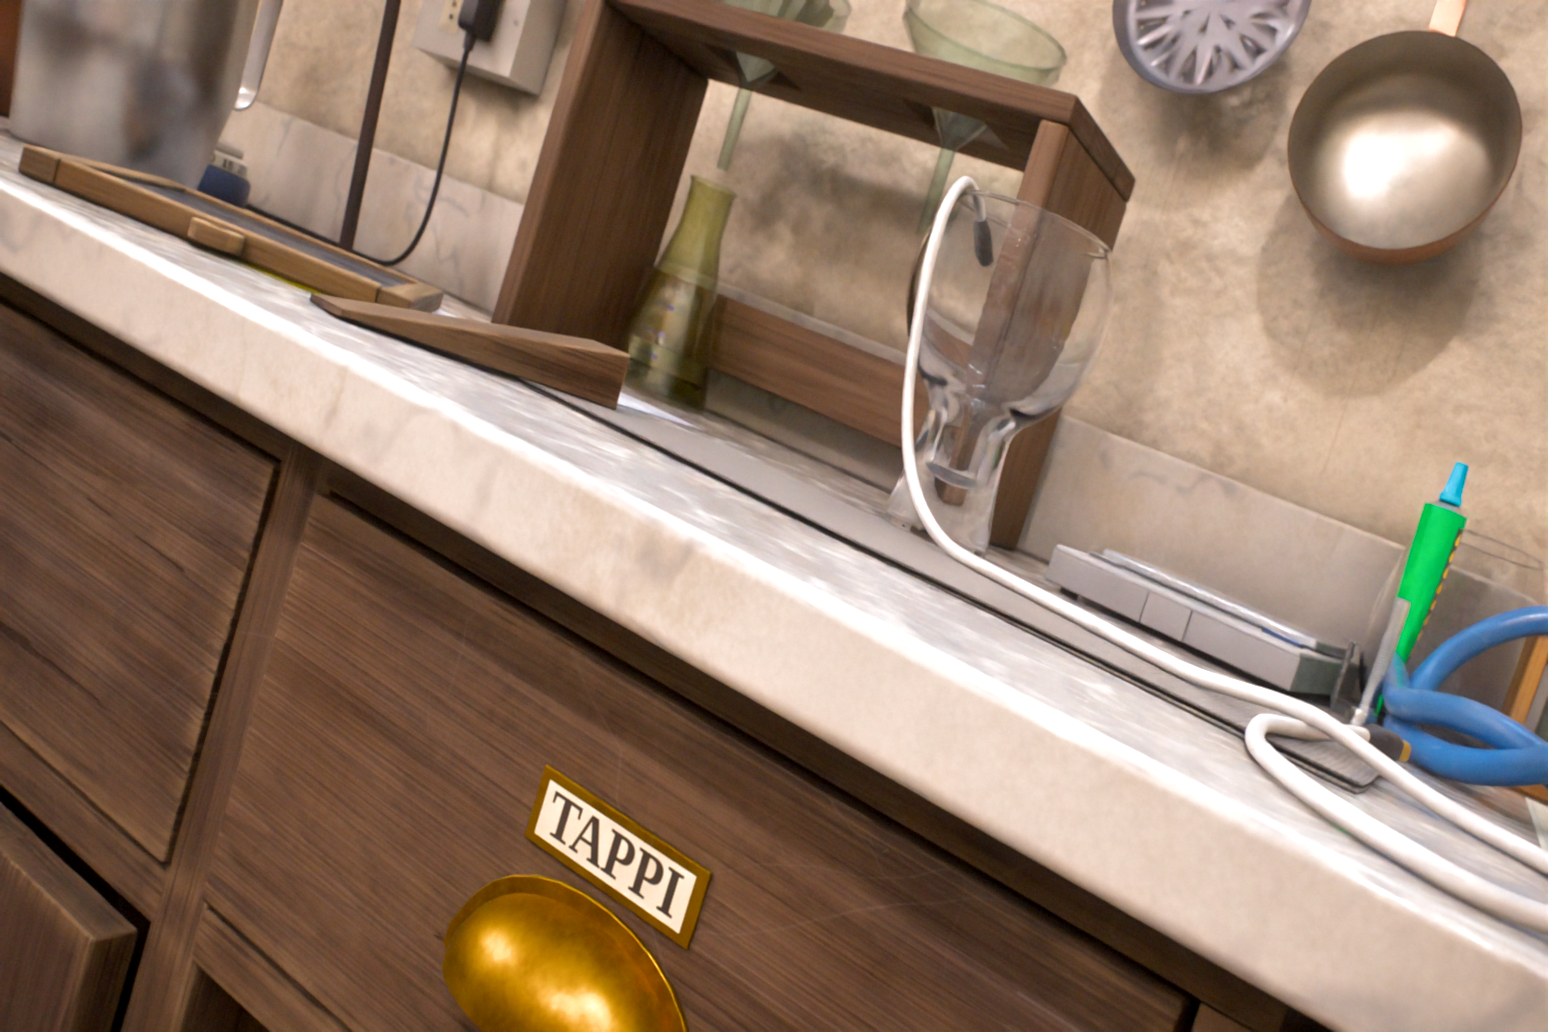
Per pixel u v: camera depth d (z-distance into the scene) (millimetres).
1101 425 948
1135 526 907
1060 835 315
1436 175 837
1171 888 302
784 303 1081
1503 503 823
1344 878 285
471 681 445
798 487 639
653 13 924
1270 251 903
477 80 1263
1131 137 955
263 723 490
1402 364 857
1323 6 900
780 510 523
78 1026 506
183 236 614
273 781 485
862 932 370
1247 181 914
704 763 399
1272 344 897
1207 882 298
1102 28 972
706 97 1135
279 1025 479
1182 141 937
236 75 890
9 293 596
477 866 437
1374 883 283
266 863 483
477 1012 399
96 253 511
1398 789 455
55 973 509
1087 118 790
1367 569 835
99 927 508
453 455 416
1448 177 833
